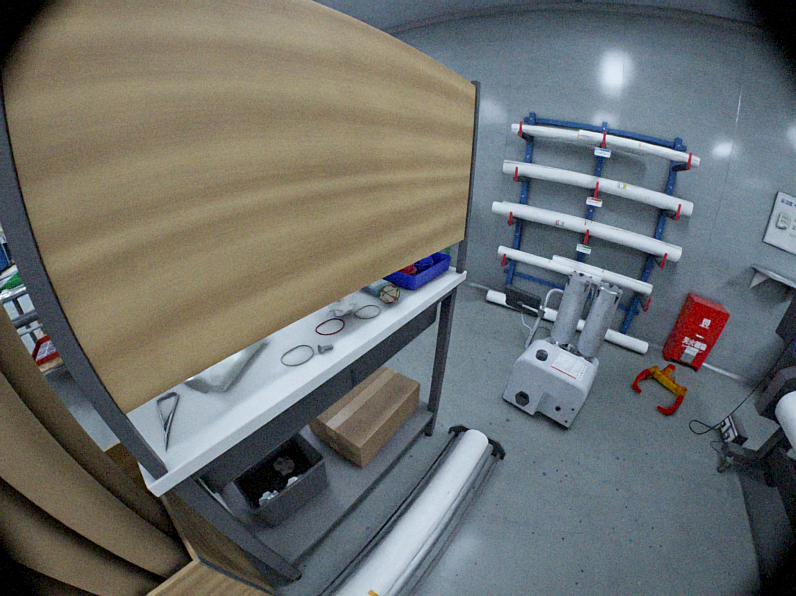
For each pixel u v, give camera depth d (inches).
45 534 5.70
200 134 8.95
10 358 6.67
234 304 13.14
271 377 19.01
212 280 11.76
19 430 5.48
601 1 45.02
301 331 24.37
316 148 14.07
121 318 8.45
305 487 31.81
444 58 85.24
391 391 46.61
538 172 79.46
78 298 6.76
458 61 83.08
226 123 9.66
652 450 44.51
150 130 7.24
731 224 50.45
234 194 11.32
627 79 54.66
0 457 4.34
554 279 96.89
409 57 16.71
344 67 13.12
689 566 21.56
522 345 82.01
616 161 68.28
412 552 28.89
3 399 5.05
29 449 5.74
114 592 8.21
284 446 39.99
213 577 14.95
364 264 20.82
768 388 27.90
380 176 19.07
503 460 48.23
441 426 56.32
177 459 12.00
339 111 14.23
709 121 44.23
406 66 16.86
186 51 6.82
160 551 12.13
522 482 43.56
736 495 28.31
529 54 68.52
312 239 16.15
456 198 29.80
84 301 6.99
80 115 4.89
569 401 48.97
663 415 52.53
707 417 48.54
